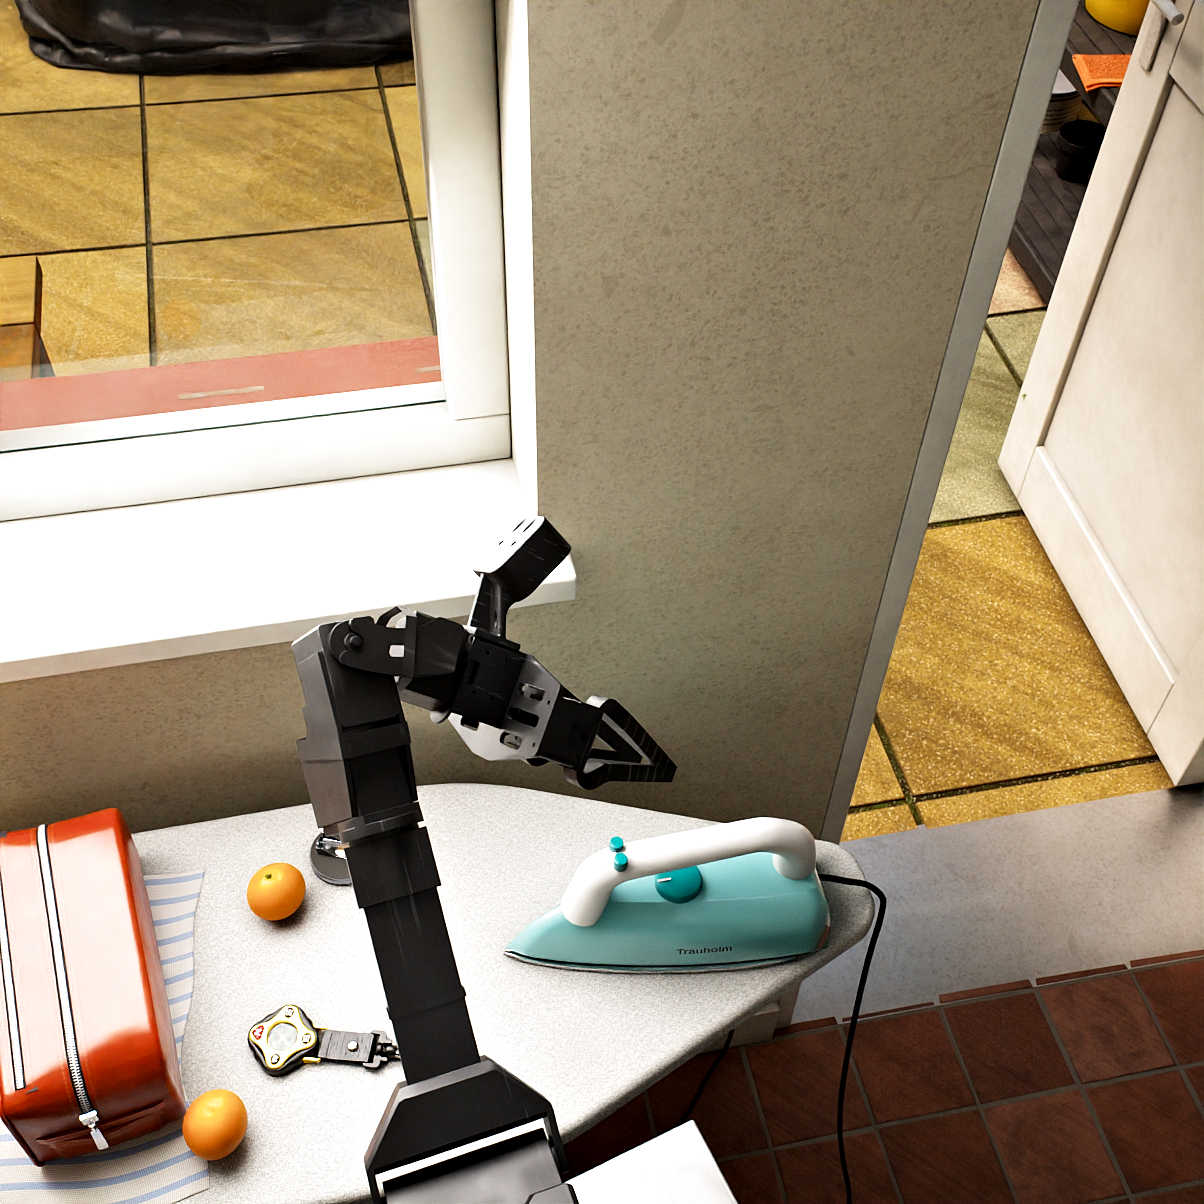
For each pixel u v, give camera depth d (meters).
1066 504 2.711
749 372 1.158
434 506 1.308
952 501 2.926
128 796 1.402
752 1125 2.085
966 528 2.879
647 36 0.924
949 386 1.220
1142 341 2.410
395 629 0.798
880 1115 2.100
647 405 1.161
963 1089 2.130
